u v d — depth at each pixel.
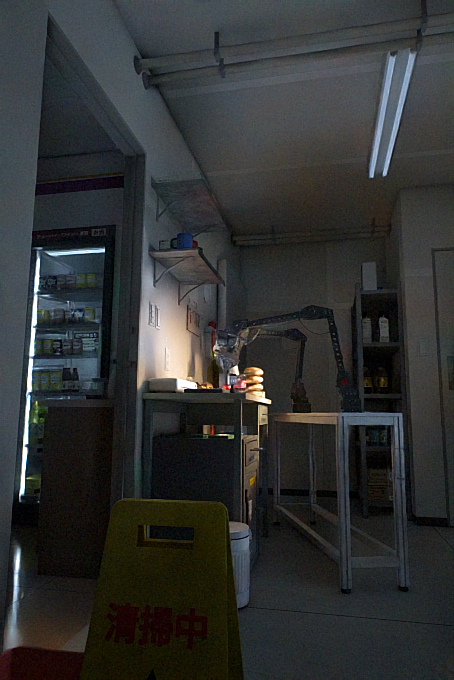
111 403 2.322
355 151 3.221
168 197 2.601
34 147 1.375
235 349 2.531
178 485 2.262
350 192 3.813
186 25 2.190
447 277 3.570
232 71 2.326
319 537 2.449
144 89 2.413
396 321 4.087
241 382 2.728
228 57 2.384
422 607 1.916
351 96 2.667
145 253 2.375
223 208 4.128
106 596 0.790
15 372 1.265
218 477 2.229
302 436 4.629
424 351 3.515
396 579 2.242
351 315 4.654
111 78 2.035
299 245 4.918
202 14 2.129
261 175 3.554
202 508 0.819
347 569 2.072
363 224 4.447
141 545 0.862
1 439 1.195
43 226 3.593
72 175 3.607
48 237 3.568
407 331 3.567
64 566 2.249
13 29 1.258
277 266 4.933
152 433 2.282
